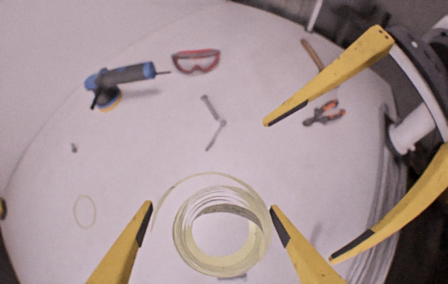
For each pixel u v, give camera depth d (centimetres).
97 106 40.1
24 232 16.6
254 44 62.5
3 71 13.5
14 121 23.3
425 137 93.5
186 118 42.2
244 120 42.9
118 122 40.3
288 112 9.0
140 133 39.1
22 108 25.7
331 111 47.1
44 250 17.2
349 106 49.4
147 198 31.4
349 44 115.8
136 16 53.1
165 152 37.2
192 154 37.4
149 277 22.4
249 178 35.4
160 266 24.2
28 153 30.5
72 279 16.3
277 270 25.0
